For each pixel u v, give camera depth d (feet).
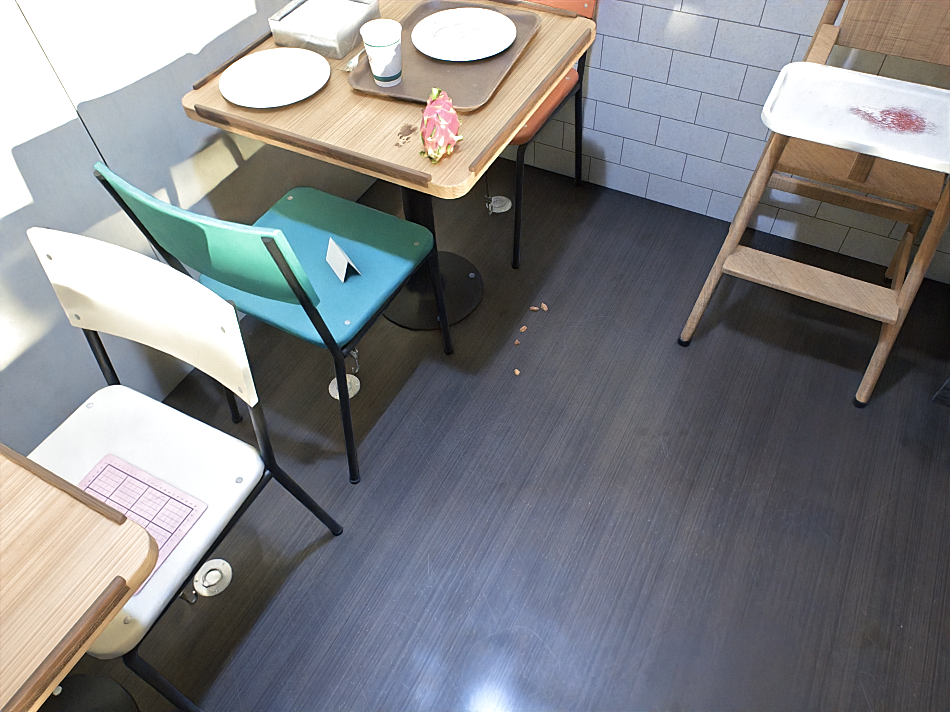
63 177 4.645
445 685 4.648
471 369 6.311
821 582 4.975
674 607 4.907
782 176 6.419
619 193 7.786
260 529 5.411
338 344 4.634
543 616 4.905
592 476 5.581
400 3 5.631
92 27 4.461
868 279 6.808
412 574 5.135
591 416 5.940
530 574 5.099
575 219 7.541
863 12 4.954
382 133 4.491
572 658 4.722
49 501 2.909
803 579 4.994
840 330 6.420
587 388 6.126
